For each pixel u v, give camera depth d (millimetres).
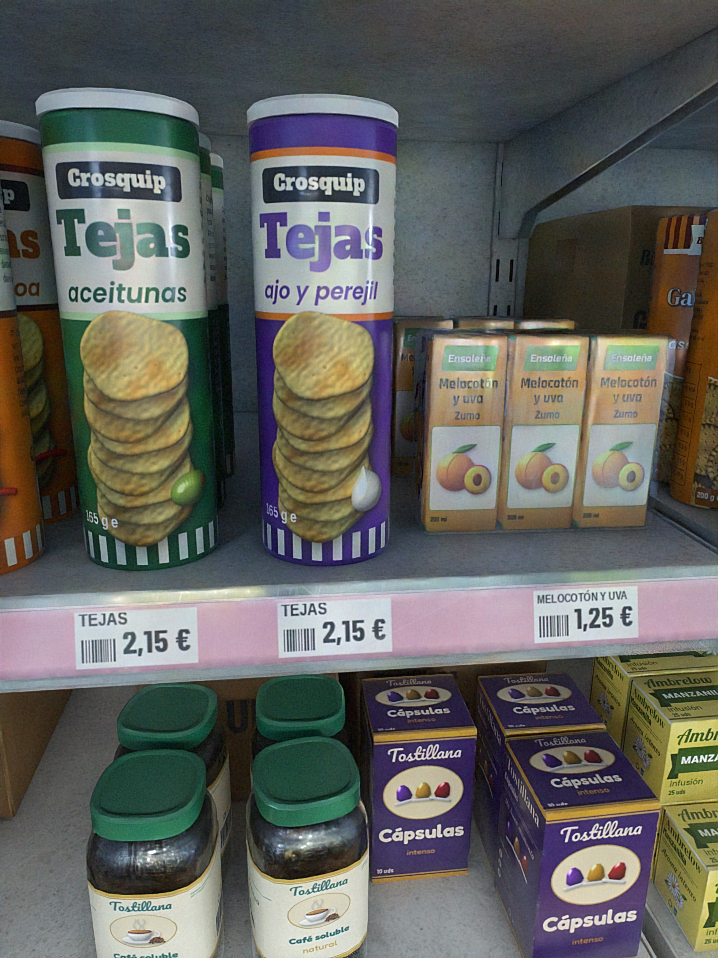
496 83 517
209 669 354
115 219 329
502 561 396
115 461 362
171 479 371
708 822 523
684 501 494
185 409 368
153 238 337
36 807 632
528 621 373
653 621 382
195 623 352
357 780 452
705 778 540
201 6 371
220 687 605
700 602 385
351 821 452
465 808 545
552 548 416
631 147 526
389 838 544
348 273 346
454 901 541
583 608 377
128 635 348
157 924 431
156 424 360
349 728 712
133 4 369
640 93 482
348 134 328
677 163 791
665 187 796
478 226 783
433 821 545
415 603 366
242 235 756
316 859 438
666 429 533
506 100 568
